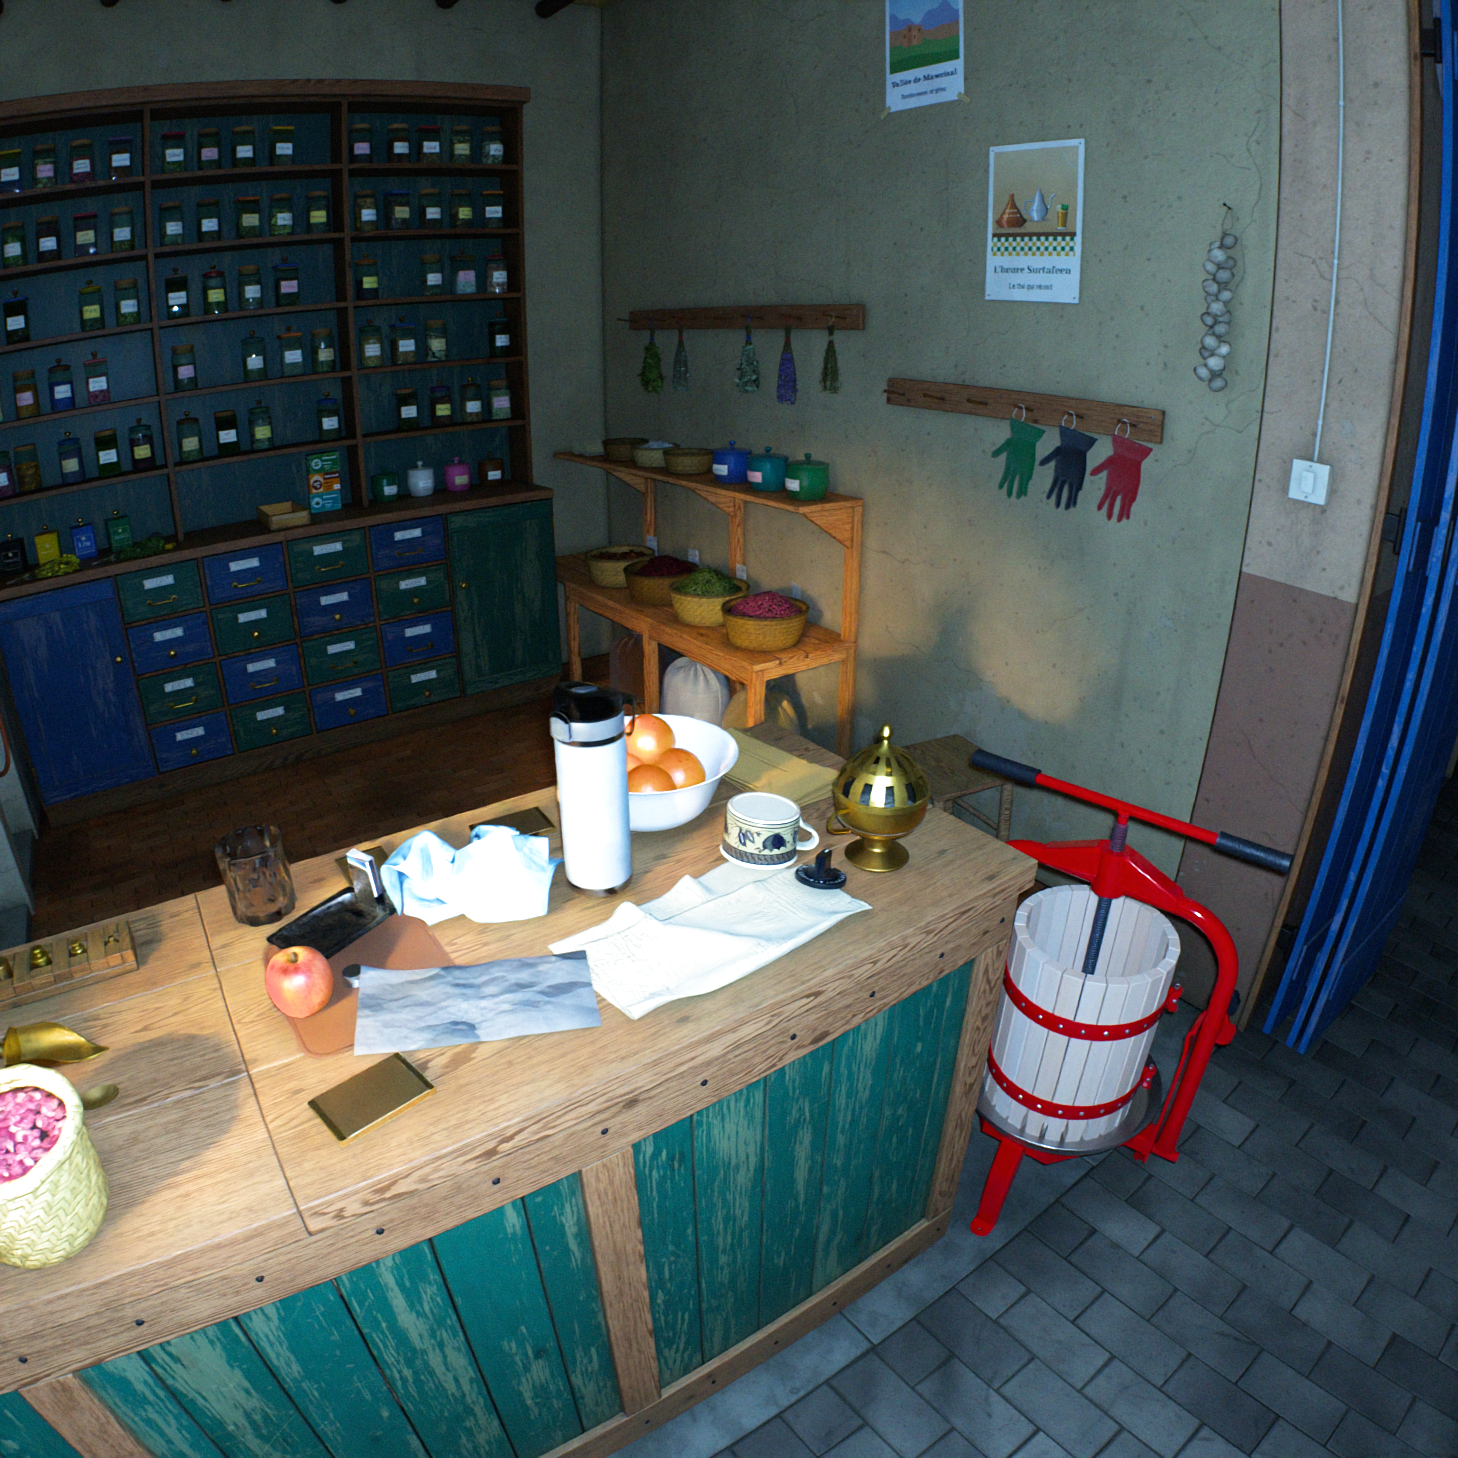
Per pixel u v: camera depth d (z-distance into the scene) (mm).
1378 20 1192
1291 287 1541
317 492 3310
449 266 3404
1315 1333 1270
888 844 1158
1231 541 1953
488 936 1012
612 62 3365
